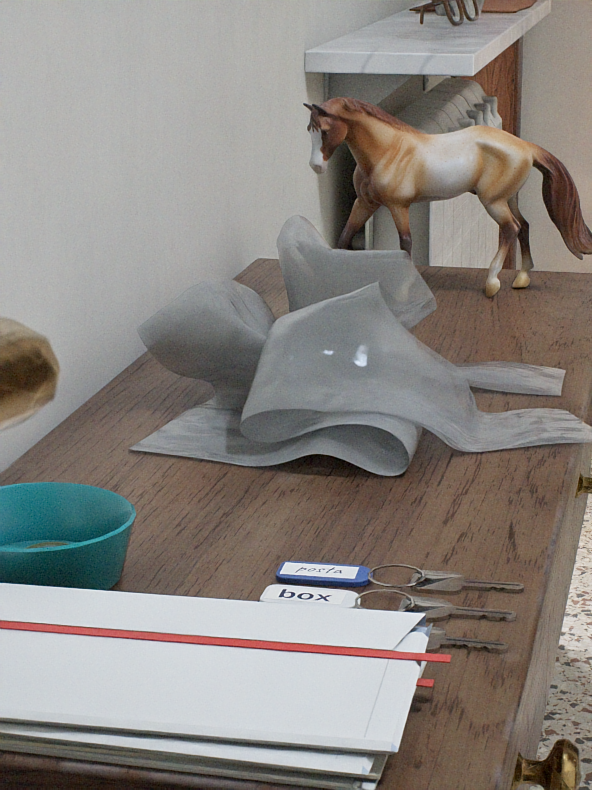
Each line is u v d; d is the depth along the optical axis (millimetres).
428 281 1396
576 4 3710
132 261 1187
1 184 952
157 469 951
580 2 3707
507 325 1258
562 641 2679
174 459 967
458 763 633
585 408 1063
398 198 1298
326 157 1277
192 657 681
